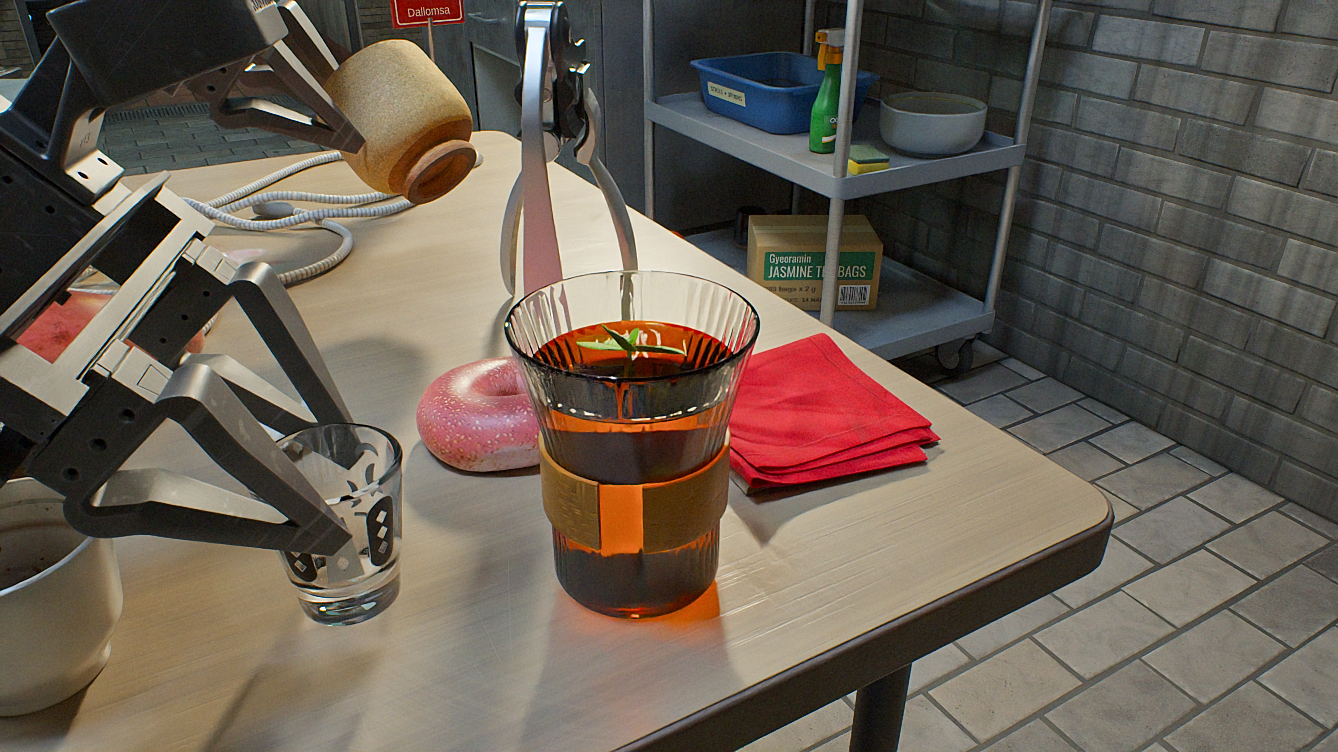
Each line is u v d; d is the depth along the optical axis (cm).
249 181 80.6
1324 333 155.1
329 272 63.0
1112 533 159.4
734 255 228.6
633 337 33.5
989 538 38.6
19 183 25.5
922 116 171.7
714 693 31.3
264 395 34.4
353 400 48.1
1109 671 132.2
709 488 32.3
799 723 123.7
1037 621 140.6
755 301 59.2
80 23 23.3
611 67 220.6
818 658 32.8
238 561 37.1
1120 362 190.5
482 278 62.2
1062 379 204.0
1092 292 192.2
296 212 70.9
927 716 124.8
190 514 27.4
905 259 237.2
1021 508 40.4
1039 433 186.6
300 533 29.7
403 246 67.3
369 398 48.3
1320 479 161.4
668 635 33.6
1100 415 193.2
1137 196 178.3
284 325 33.3
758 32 236.9
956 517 39.8
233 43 24.2
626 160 233.0
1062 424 189.7
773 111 189.2
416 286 61.0
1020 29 191.8
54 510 32.5
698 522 32.6
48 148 25.3
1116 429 188.3
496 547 37.9
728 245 234.5
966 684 129.7
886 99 183.4
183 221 33.7
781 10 237.6
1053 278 199.5
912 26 216.7
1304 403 160.9
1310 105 148.8
